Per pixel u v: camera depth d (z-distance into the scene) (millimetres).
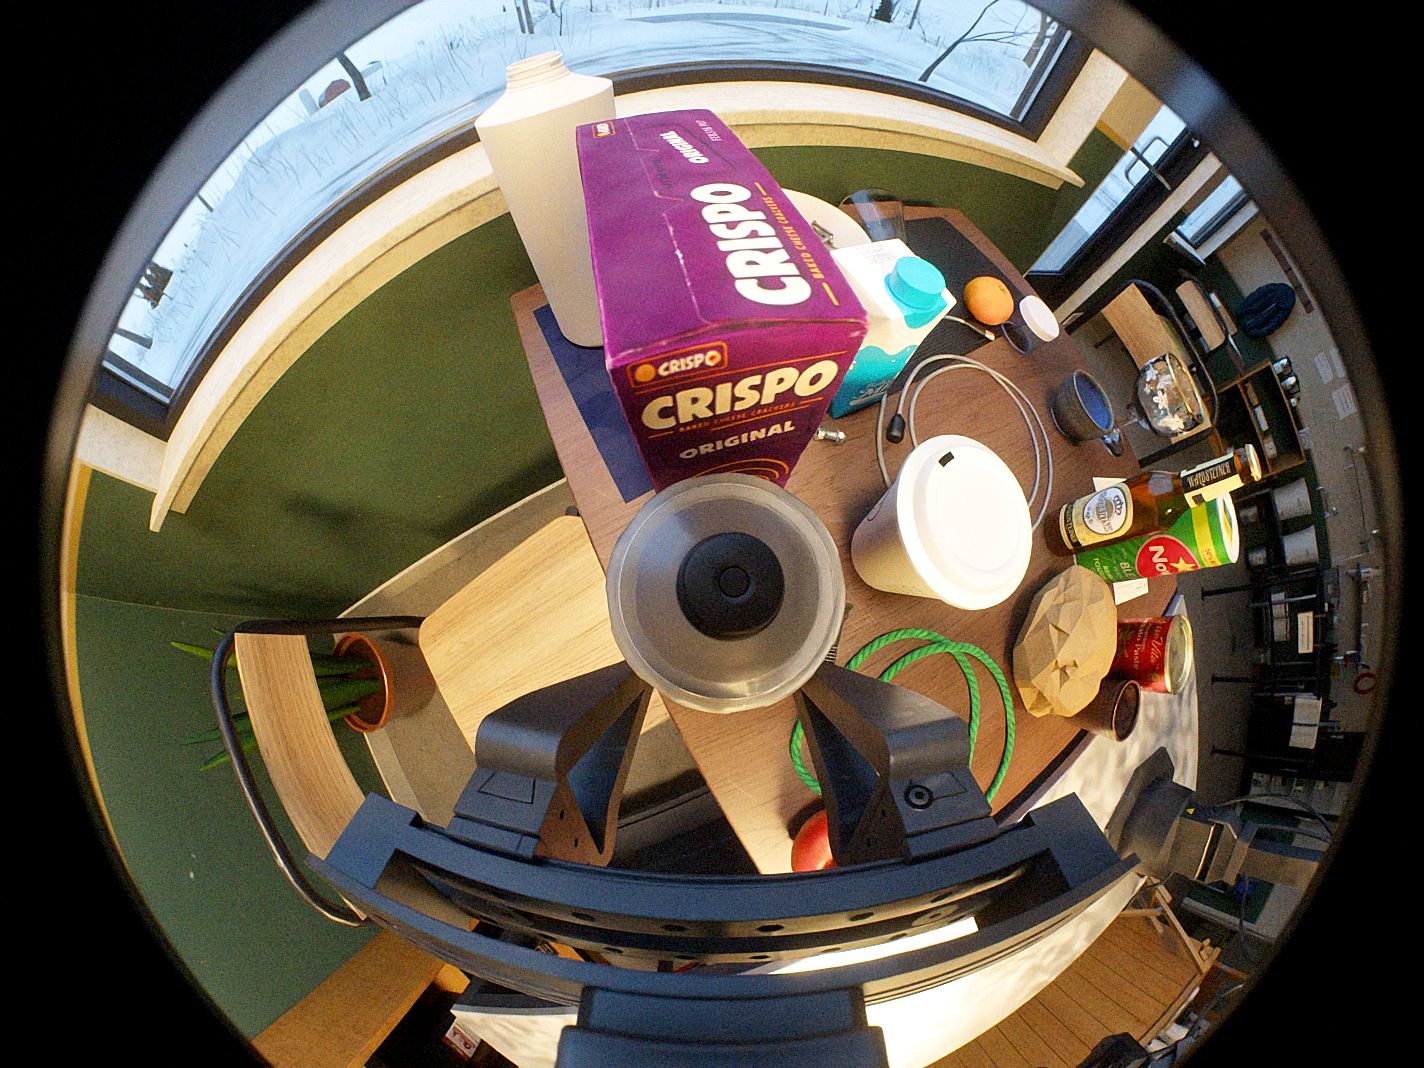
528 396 599
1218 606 1124
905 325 178
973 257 358
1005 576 163
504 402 577
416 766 880
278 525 413
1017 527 171
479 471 716
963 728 65
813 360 85
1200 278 843
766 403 102
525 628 539
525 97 85
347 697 579
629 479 286
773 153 321
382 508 609
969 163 355
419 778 874
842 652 273
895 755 63
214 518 265
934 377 317
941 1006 196
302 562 543
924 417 308
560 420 292
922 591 196
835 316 73
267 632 244
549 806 58
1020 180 385
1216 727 988
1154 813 195
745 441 123
